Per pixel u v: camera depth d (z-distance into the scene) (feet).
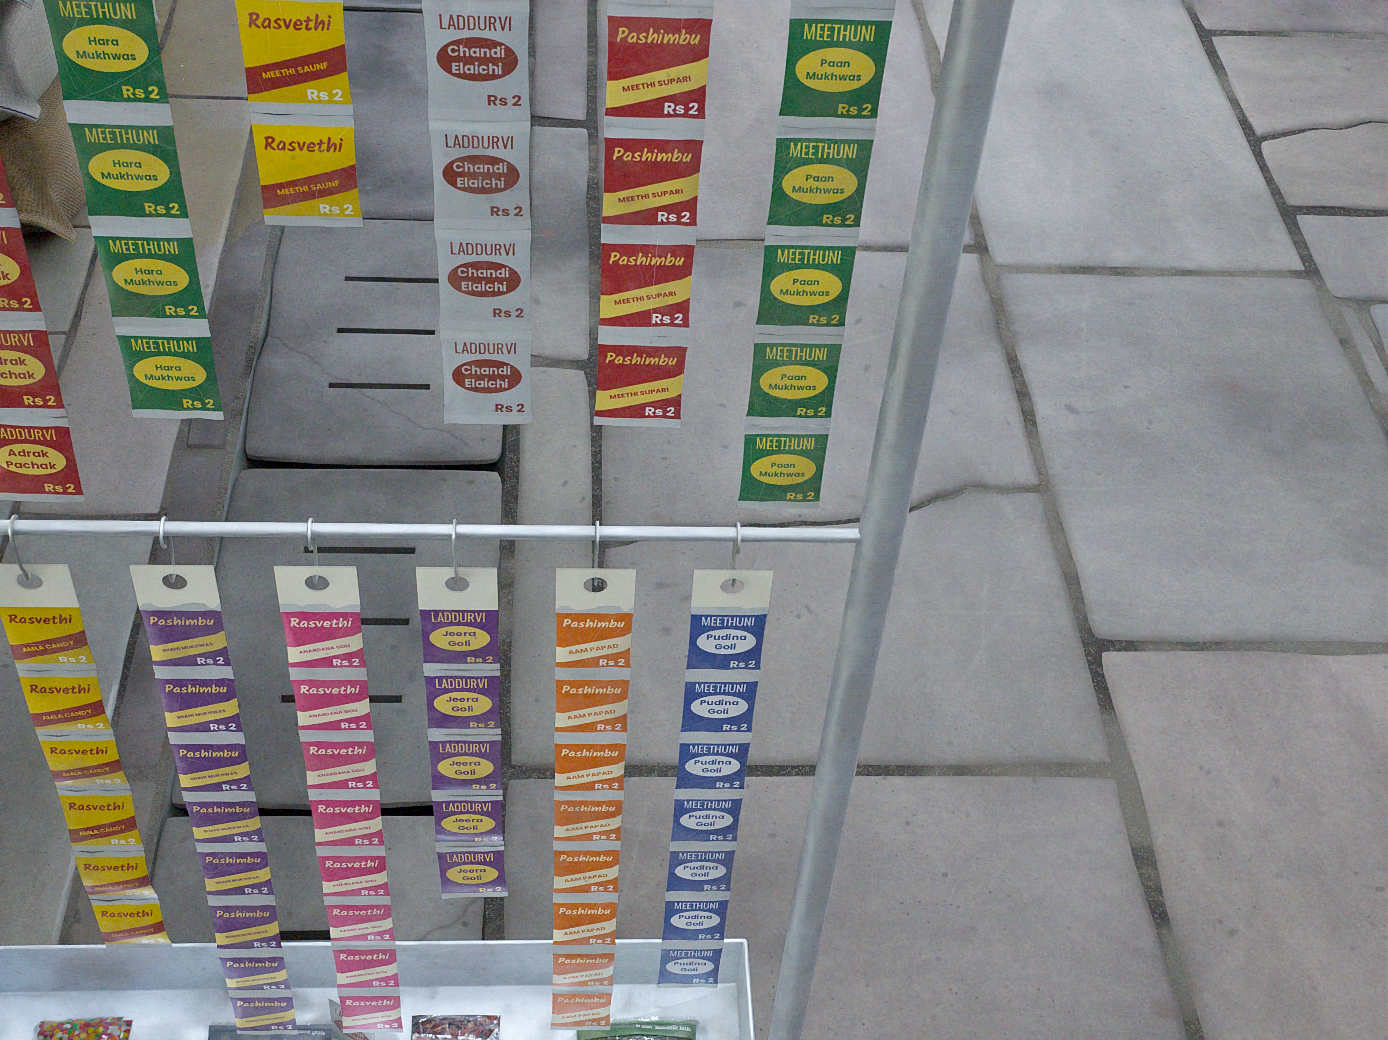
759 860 6.912
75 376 8.648
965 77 2.551
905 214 10.028
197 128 10.205
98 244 2.725
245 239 9.502
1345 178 10.534
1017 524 8.323
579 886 4.022
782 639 7.722
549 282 9.400
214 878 3.939
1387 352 9.397
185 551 7.881
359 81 10.658
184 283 2.780
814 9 2.505
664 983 4.334
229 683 3.471
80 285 9.144
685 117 2.611
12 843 6.767
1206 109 11.007
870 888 6.851
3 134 9.029
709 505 8.278
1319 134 10.860
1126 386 9.068
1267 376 9.194
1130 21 11.719
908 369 2.935
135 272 2.761
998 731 7.433
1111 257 9.857
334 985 4.931
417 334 9.041
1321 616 8.012
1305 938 6.807
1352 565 8.255
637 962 4.918
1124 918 6.822
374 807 3.774
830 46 2.542
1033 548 8.216
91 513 8.011
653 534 3.220
